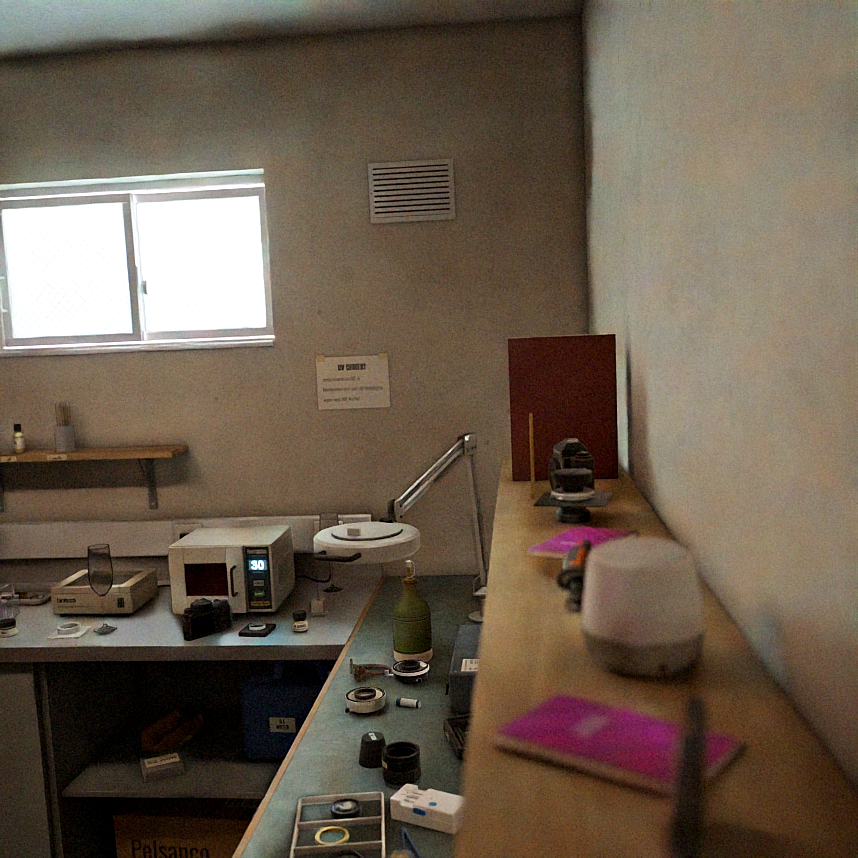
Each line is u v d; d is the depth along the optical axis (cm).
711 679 72.5
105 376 271.0
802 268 62.9
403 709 175.3
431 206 255.0
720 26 84.9
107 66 260.0
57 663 231.3
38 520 278.4
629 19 148.4
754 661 75.8
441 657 201.9
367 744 152.7
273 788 147.1
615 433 163.5
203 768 240.2
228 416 268.9
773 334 70.6
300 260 261.4
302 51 254.4
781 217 67.4
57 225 277.2
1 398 274.9
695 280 100.7
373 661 201.3
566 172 251.6
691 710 48.9
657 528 124.7
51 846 229.6
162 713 276.4
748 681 71.8
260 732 241.5
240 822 235.3
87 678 246.8
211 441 270.3
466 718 164.2
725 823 52.0
